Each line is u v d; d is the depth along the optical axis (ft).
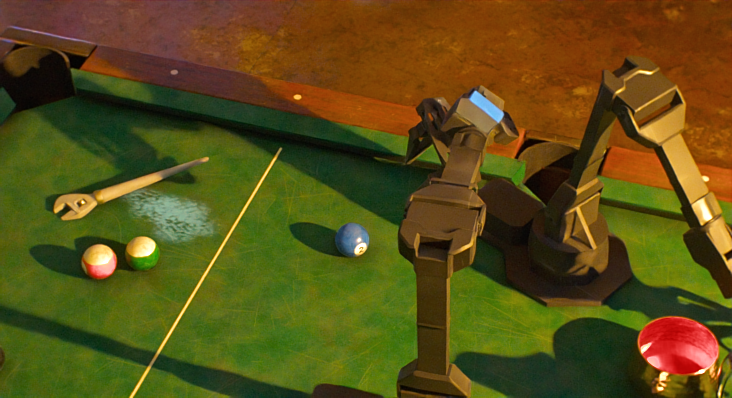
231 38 14.185
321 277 8.225
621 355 7.755
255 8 14.544
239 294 8.142
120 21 14.431
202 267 8.303
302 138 9.005
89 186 8.829
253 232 8.505
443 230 6.330
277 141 9.099
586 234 8.038
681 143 7.155
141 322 8.002
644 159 8.695
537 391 7.587
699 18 14.264
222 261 8.335
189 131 9.189
